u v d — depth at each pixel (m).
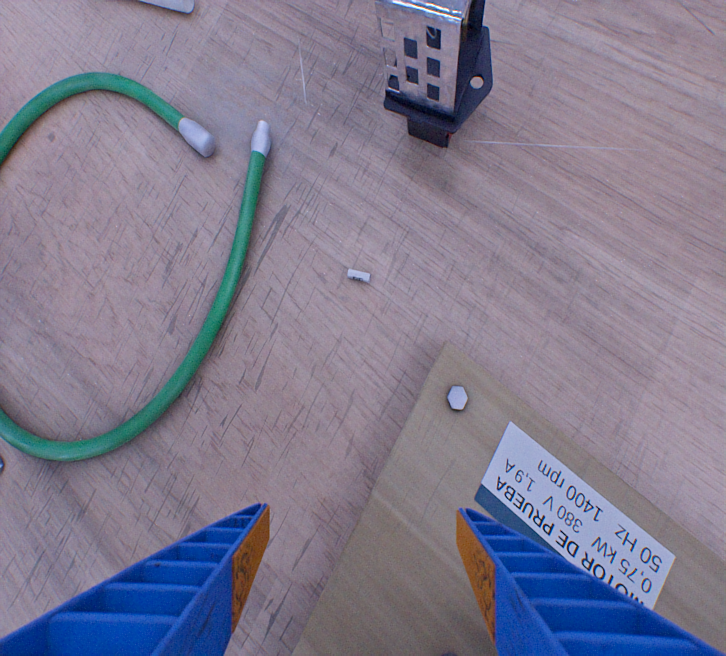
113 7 0.371
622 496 0.194
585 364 0.227
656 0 0.252
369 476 0.245
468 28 0.232
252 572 0.139
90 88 0.352
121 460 0.288
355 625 0.213
